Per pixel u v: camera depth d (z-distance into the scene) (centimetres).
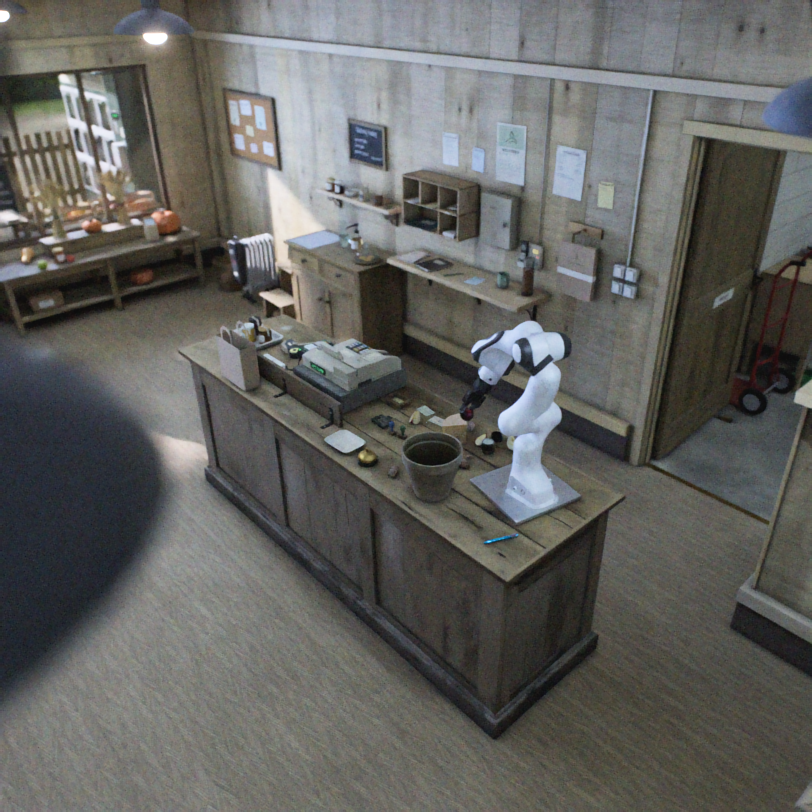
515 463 293.6
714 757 298.5
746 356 570.5
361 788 288.5
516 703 309.9
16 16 602.5
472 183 492.4
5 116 39.5
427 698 323.8
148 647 349.6
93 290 702.6
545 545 274.6
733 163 403.0
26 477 31.9
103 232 686.7
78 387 39.3
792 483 309.6
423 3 474.0
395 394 369.0
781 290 531.6
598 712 317.0
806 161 524.8
